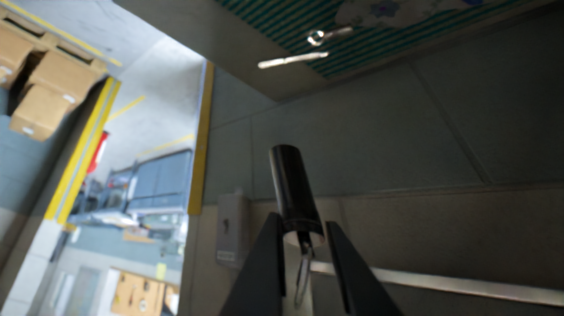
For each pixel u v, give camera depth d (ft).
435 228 1.084
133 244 14.216
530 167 0.976
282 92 1.992
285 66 1.783
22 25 7.956
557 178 0.917
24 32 7.426
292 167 0.480
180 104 9.264
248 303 0.309
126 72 8.554
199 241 2.035
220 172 2.254
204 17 1.629
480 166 1.077
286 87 1.939
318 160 1.628
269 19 1.514
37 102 7.030
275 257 0.365
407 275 1.028
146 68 8.145
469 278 0.952
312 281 1.272
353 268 0.338
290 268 1.432
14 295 5.060
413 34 1.379
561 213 0.876
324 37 1.449
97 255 16.658
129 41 7.386
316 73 1.766
